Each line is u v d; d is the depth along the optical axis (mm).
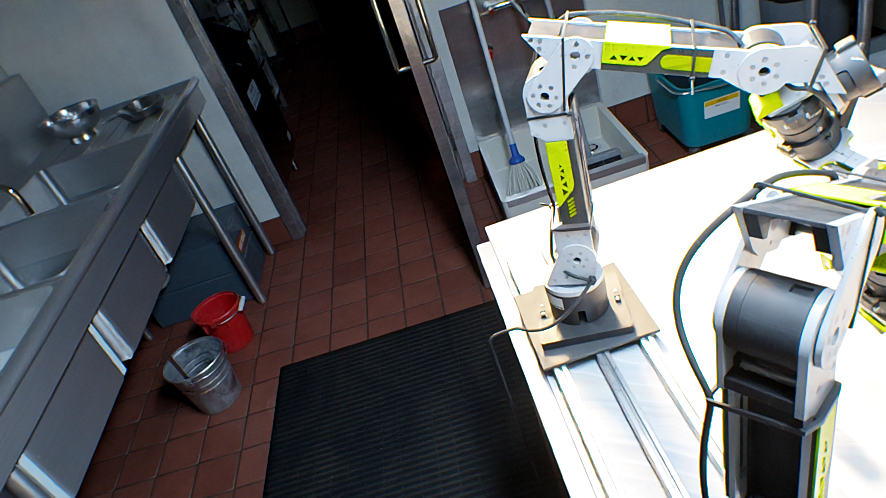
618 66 753
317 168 3968
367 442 2087
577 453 878
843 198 442
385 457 2017
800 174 506
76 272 1570
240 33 3550
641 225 1232
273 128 3585
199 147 2999
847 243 380
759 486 549
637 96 3154
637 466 834
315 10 6507
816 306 385
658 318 1029
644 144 3086
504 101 3070
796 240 1079
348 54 5779
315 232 3326
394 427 2105
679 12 2955
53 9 2607
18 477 1282
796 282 405
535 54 855
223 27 3535
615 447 865
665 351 971
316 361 2485
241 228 3051
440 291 2632
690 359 463
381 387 2270
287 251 3253
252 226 3174
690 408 860
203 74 2823
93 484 2313
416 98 4433
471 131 3137
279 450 2170
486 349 2270
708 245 1132
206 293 2934
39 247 2082
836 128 766
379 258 2956
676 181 1313
